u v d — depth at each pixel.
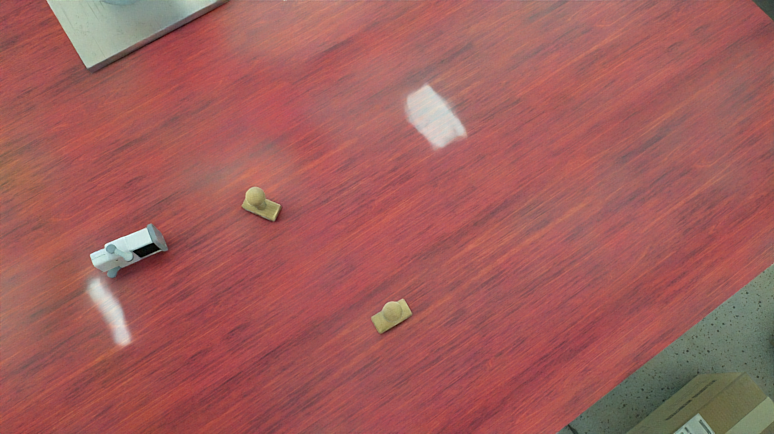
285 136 1.002
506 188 0.975
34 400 0.858
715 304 0.916
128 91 1.026
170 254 0.932
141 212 0.954
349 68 1.047
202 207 0.958
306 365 0.878
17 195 0.961
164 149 0.991
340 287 0.918
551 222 0.957
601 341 0.895
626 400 1.594
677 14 1.093
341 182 0.975
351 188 0.972
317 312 0.904
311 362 0.880
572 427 1.570
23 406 0.855
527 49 1.064
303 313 0.904
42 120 1.006
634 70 1.052
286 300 0.910
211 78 1.037
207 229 0.946
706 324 1.663
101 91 1.026
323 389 0.868
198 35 1.066
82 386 0.865
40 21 1.072
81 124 1.005
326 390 0.867
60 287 0.912
